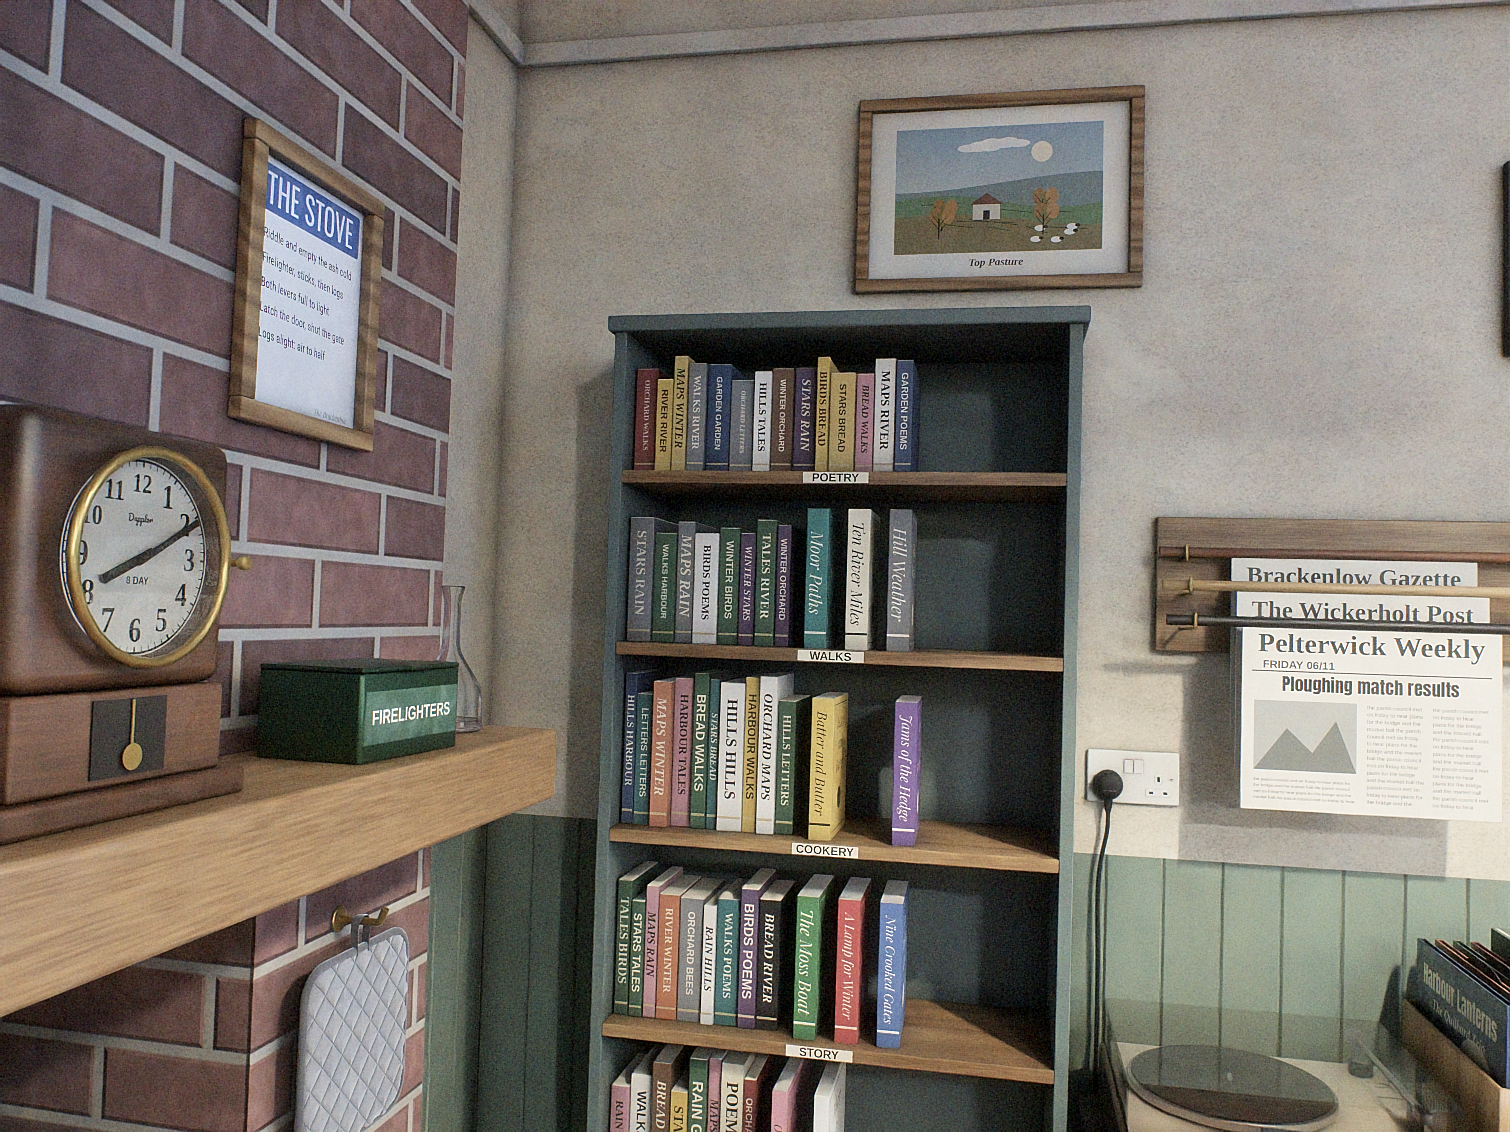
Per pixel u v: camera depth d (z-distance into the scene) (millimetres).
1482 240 1813
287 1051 1049
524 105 2155
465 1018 2030
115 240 825
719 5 2087
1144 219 1919
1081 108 1942
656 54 2089
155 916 644
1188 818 1859
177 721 722
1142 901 1866
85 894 593
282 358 1018
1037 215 1948
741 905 1762
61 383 780
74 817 629
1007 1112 1880
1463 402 1807
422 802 946
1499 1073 1428
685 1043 1731
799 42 2035
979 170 1972
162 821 663
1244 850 1839
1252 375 1872
